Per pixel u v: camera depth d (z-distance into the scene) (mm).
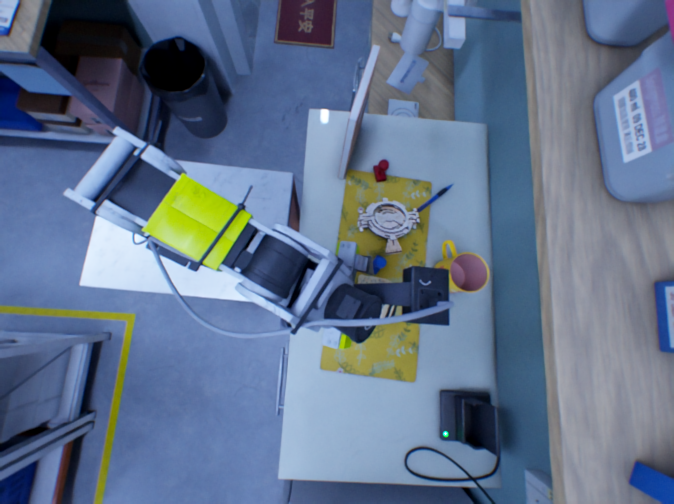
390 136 746
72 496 1361
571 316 281
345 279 330
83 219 1589
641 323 283
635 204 305
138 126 1514
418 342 657
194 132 1649
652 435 265
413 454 618
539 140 316
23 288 1512
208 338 1512
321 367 638
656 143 255
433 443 624
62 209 1593
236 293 625
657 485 239
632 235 299
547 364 284
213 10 1377
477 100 831
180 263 621
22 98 1309
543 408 522
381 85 977
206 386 1471
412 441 623
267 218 657
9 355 1002
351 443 616
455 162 742
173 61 1426
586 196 304
